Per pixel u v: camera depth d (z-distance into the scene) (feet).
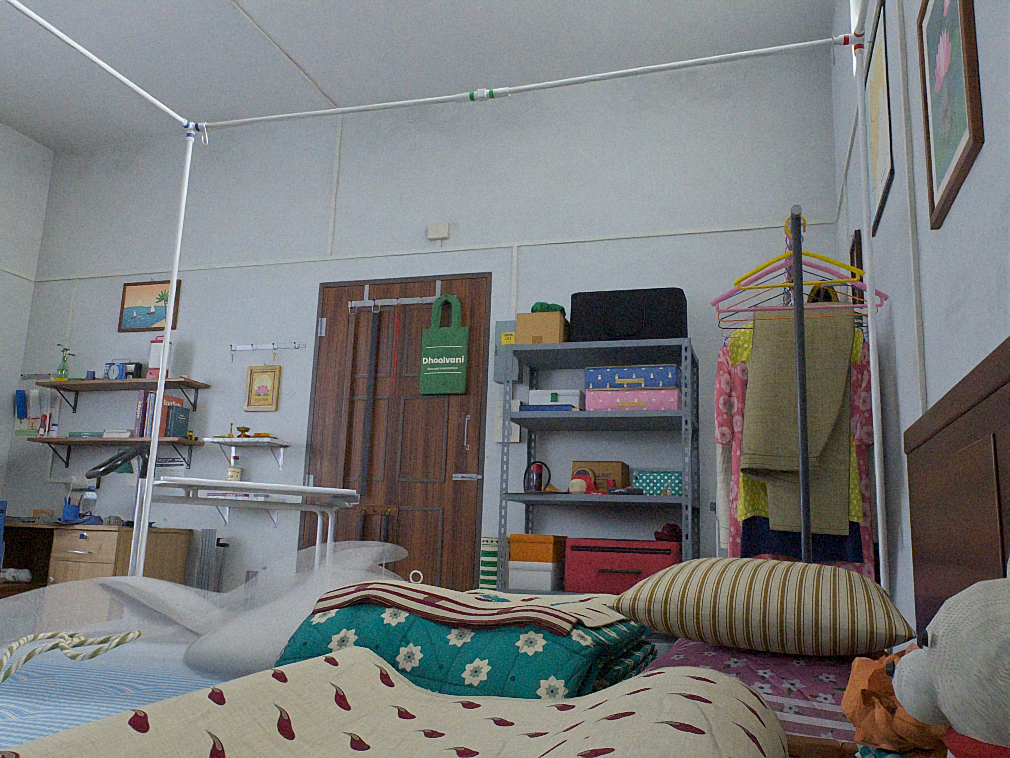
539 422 12.212
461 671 3.611
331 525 11.250
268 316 15.196
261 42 13.424
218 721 2.532
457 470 13.519
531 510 12.947
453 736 2.948
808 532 6.042
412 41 13.243
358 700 3.201
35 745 1.997
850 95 10.250
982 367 3.533
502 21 12.647
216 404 15.166
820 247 12.470
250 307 15.354
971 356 4.474
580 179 13.861
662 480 11.434
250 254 15.585
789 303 8.439
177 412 14.909
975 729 1.529
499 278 13.955
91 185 17.124
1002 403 3.293
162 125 16.311
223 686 2.738
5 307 16.414
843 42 6.358
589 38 12.989
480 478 13.325
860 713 2.439
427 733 3.011
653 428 12.385
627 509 12.578
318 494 11.232
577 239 13.627
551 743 2.535
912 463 5.410
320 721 2.912
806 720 3.462
